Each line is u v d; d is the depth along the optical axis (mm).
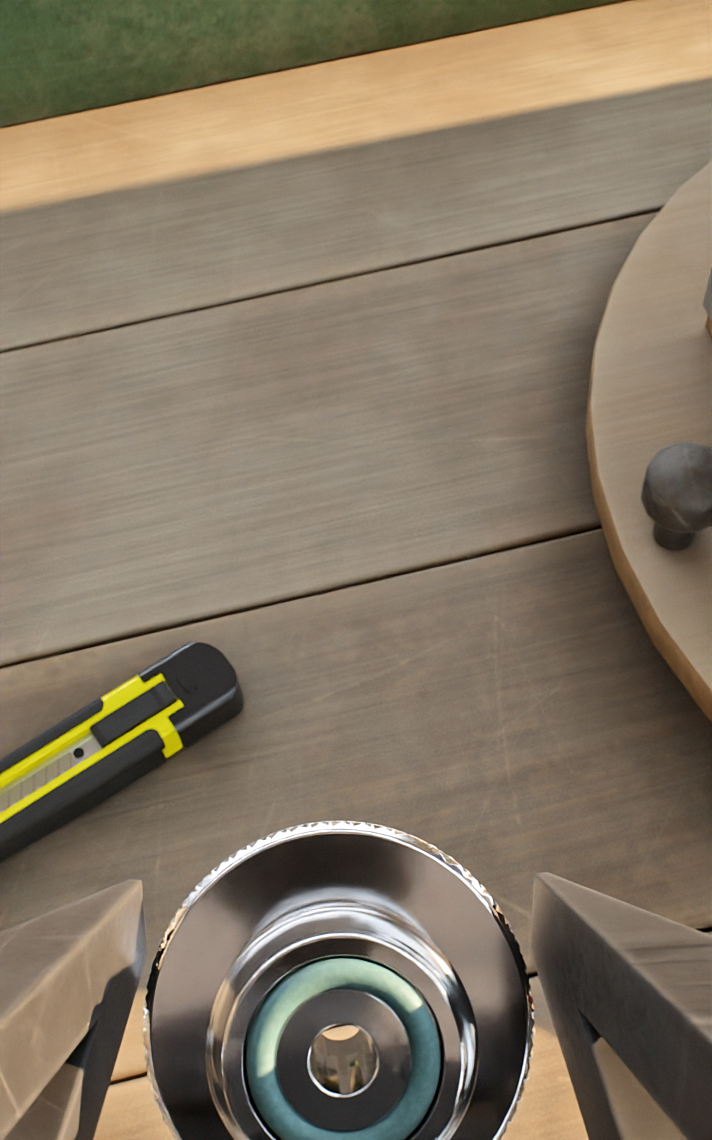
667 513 472
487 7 738
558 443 592
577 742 514
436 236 666
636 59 730
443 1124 115
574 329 627
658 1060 102
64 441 610
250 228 677
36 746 504
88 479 597
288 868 138
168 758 521
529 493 578
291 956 117
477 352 623
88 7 682
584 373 613
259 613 554
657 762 508
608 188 677
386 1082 115
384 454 595
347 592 557
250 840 501
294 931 122
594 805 500
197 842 502
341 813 504
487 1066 135
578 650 536
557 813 499
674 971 106
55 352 640
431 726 521
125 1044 463
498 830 497
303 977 116
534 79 726
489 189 682
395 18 730
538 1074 450
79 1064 119
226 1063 115
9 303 659
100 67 713
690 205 601
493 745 516
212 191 694
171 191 696
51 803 492
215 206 688
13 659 550
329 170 697
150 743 503
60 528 584
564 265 650
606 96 715
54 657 549
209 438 606
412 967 117
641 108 708
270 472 593
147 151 714
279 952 118
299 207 683
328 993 117
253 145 711
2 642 554
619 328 564
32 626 558
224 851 499
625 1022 110
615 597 548
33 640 554
